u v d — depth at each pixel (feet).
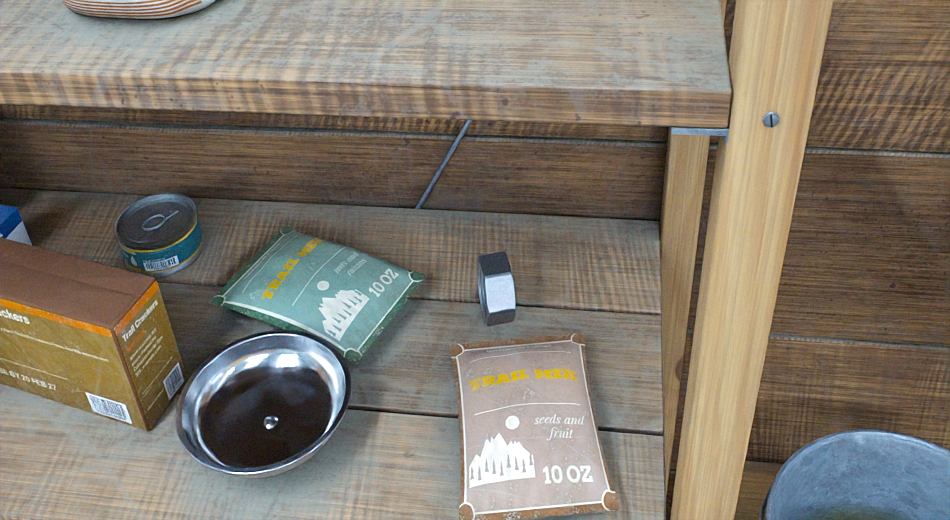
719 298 1.635
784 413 3.647
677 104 1.432
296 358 2.681
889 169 2.958
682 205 2.994
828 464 3.274
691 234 3.054
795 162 1.455
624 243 3.101
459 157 3.194
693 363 1.816
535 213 3.280
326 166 3.304
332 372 2.614
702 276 1.729
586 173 3.149
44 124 3.391
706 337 1.692
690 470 1.906
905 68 2.755
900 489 3.301
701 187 2.943
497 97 1.475
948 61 2.722
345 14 1.681
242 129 3.283
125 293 2.473
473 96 1.481
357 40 1.602
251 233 3.263
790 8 1.313
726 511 1.963
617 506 2.250
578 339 2.678
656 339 2.761
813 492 3.321
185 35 1.657
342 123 3.185
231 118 3.245
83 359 2.515
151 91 1.573
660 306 2.866
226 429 2.536
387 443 2.529
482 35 1.588
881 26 2.694
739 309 1.642
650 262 3.021
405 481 2.431
